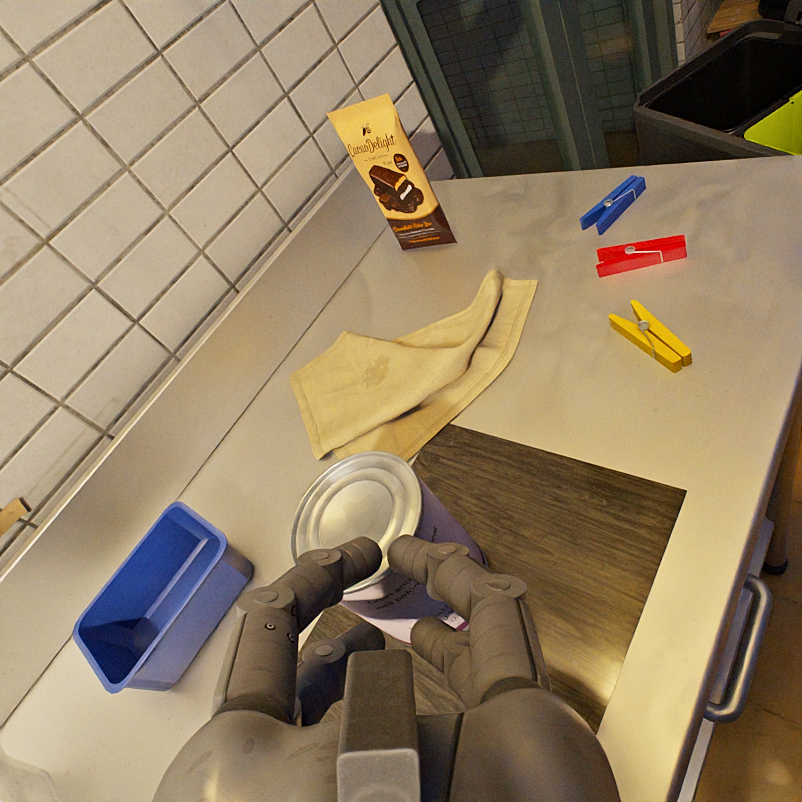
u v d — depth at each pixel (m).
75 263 0.479
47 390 0.481
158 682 0.404
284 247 0.604
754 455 0.337
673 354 0.393
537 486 0.389
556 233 0.555
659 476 0.355
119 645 0.453
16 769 0.438
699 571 0.311
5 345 0.452
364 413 0.497
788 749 0.875
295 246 0.614
